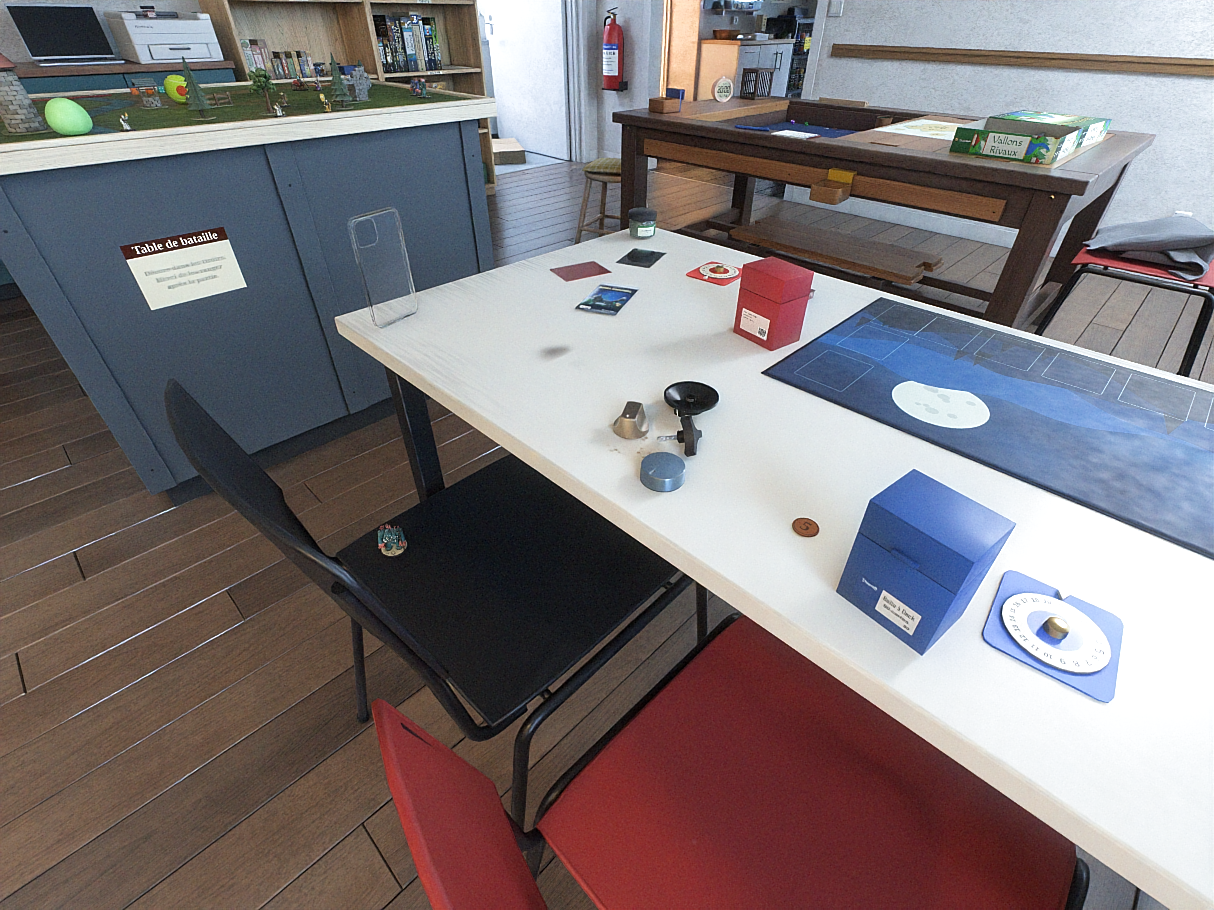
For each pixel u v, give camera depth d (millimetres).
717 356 784
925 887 553
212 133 1264
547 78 5136
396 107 1509
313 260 1555
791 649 757
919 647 418
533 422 655
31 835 975
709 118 2571
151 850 959
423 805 301
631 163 2625
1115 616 446
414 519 939
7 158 1069
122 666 1226
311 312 1617
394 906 901
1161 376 750
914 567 393
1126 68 2830
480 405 682
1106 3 2792
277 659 1242
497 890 331
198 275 1391
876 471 589
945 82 3359
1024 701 393
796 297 767
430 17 3576
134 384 1394
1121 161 1811
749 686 714
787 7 6437
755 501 552
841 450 617
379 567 857
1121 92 2884
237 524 1565
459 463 1784
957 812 604
